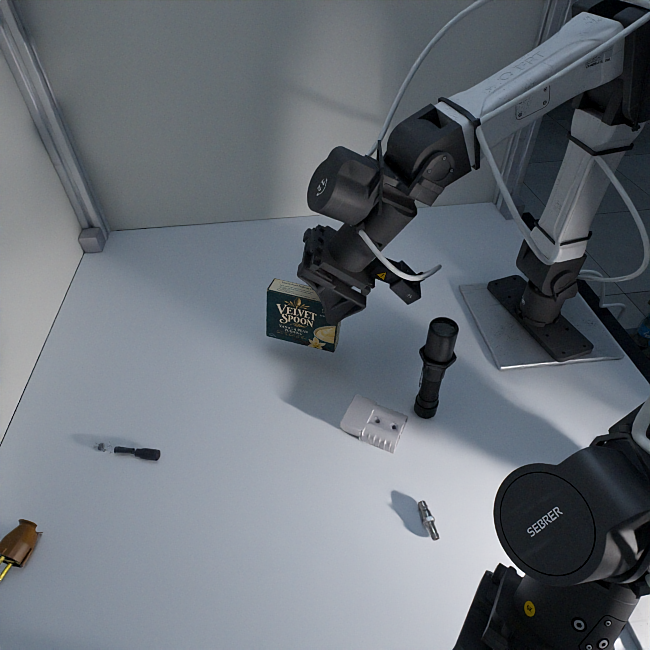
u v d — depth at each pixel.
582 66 0.468
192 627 0.485
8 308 0.692
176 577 0.520
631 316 2.031
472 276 0.890
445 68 0.868
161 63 0.809
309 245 0.574
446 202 1.072
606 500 0.215
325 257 0.566
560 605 0.275
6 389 0.669
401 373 0.723
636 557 0.238
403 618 0.488
